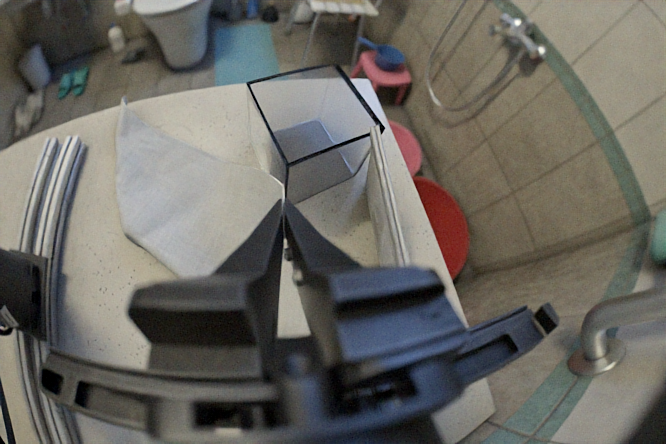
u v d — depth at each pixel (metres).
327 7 0.980
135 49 0.911
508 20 0.686
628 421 0.080
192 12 0.740
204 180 0.186
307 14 1.442
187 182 0.181
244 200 0.172
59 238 0.104
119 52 0.890
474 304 0.689
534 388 0.203
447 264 1.033
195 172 0.186
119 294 0.124
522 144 0.850
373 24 1.574
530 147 0.822
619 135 0.524
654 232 0.285
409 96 1.405
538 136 0.783
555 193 0.761
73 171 0.126
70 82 0.664
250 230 0.170
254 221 0.166
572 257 0.635
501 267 1.029
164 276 0.147
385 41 1.495
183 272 0.141
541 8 0.623
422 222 0.254
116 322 0.113
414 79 1.332
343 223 0.223
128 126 0.159
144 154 0.169
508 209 0.960
